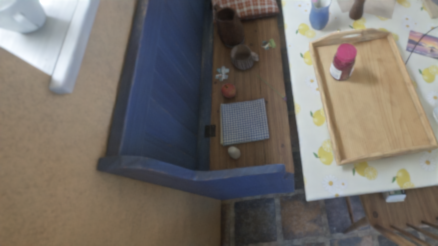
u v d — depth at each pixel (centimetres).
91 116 50.9
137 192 63.4
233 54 117.0
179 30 96.6
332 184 65.9
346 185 65.8
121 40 63.4
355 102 75.4
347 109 74.3
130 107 58.0
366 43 84.9
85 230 46.5
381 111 74.1
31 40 45.9
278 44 124.5
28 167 37.5
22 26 43.7
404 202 93.4
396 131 71.5
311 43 81.8
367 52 83.3
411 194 94.7
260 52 122.4
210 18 131.4
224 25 108.6
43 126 40.6
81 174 47.0
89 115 50.4
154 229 69.2
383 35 84.4
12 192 35.0
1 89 35.0
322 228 130.3
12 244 34.4
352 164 68.2
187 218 91.3
